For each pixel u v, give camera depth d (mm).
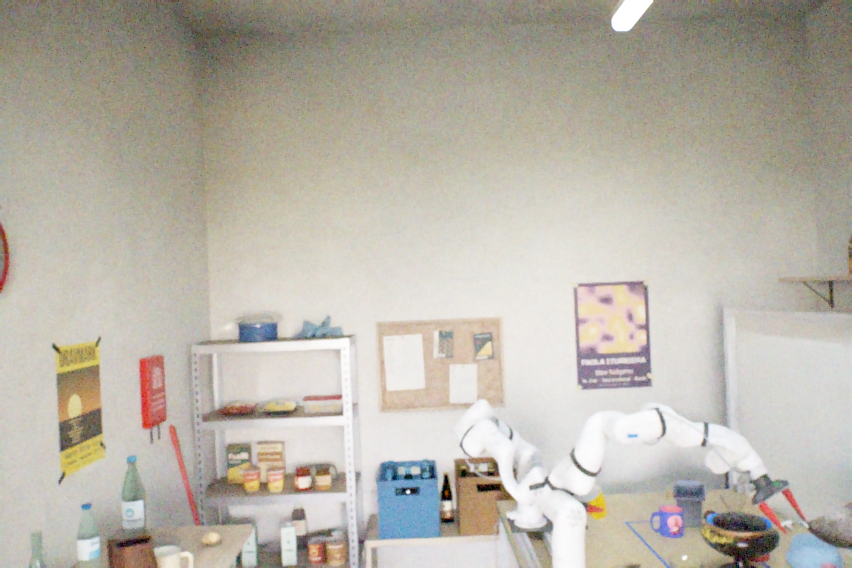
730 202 3786
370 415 3765
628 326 3777
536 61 3781
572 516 1977
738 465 2085
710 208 3785
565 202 3779
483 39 3779
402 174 3772
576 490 2005
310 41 3771
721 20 3790
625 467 3775
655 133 3784
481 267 3773
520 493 2377
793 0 3569
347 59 3772
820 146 3712
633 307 3777
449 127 3775
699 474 3778
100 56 2528
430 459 3767
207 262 3748
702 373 3781
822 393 2486
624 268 3780
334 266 3767
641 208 3782
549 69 3781
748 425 3066
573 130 3781
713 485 3778
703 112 3787
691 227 3784
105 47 2573
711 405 3780
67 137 2263
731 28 3791
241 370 3760
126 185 2723
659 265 3781
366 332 3767
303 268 3766
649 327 3778
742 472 2010
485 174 3776
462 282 3772
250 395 3760
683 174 3785
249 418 3406
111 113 2608
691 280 3782
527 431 3771
